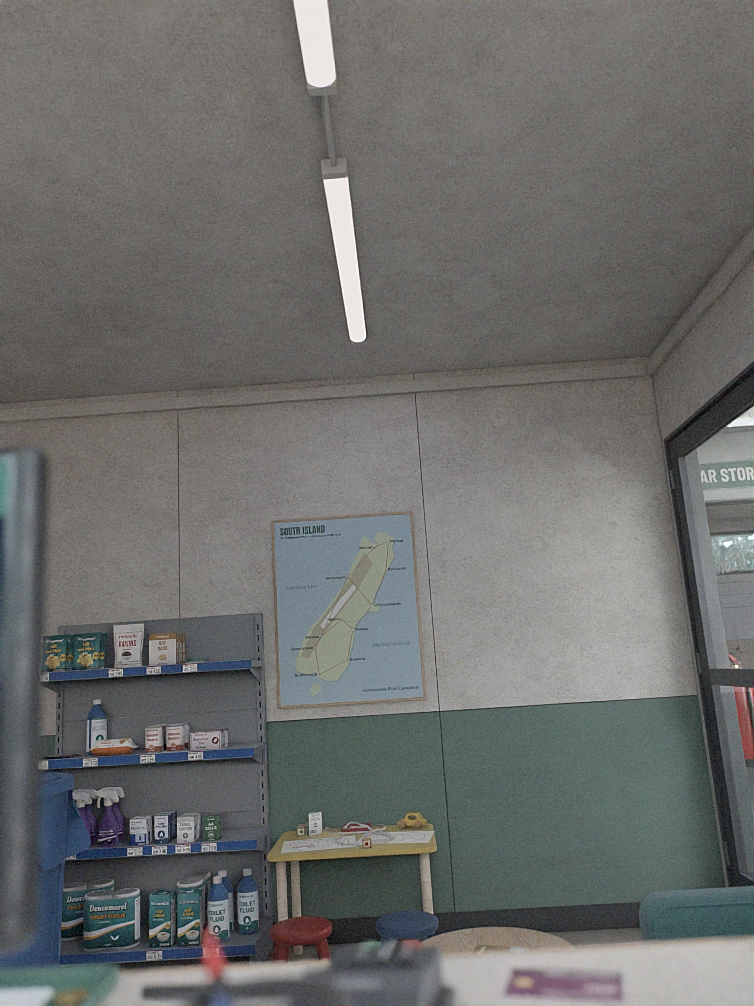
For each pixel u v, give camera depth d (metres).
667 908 1.753
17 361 3.413
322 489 3.747
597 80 1.959
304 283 2.889
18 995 0.614
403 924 2.686
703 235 2.730
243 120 2.021
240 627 3.571
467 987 0.588
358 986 0.462
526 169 2.298
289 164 2.207
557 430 3.763
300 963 0.657
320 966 0.648
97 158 2.131
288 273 2.809
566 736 3.470
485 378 3.800
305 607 3.622
